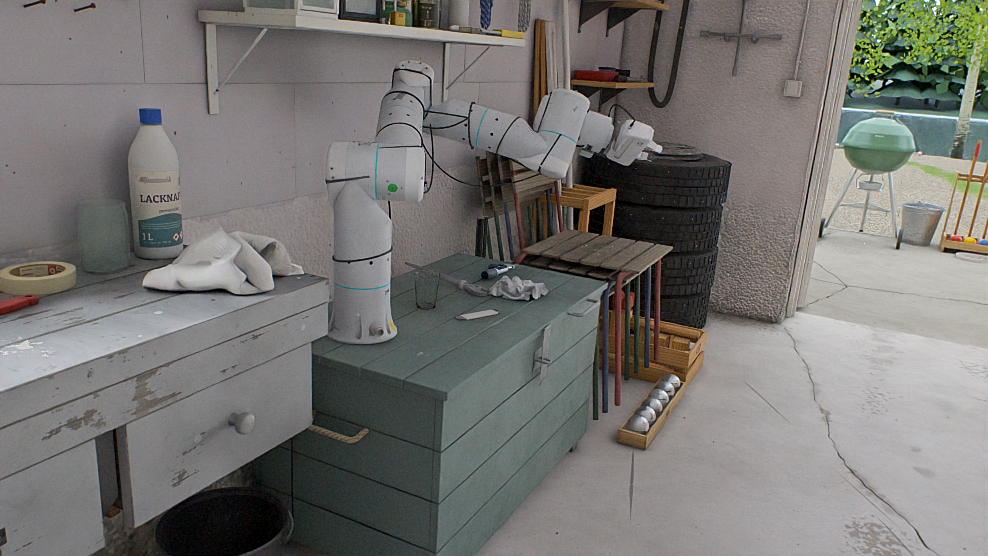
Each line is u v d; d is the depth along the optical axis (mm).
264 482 1771
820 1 3299
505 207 2513
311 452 1676
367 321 1657
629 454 2367
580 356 2188
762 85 3482
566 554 1870
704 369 3070
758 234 3639
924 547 1995
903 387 3023
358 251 1610
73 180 1327
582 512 2048
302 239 1897
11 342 1006
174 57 1464
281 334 1288
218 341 1158
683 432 2532
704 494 2173
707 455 2392
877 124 5372
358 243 1605
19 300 1124
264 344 1255
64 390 943
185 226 1564
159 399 1081
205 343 1136
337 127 1932
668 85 3638
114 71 1358
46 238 1303
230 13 1449
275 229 1806
